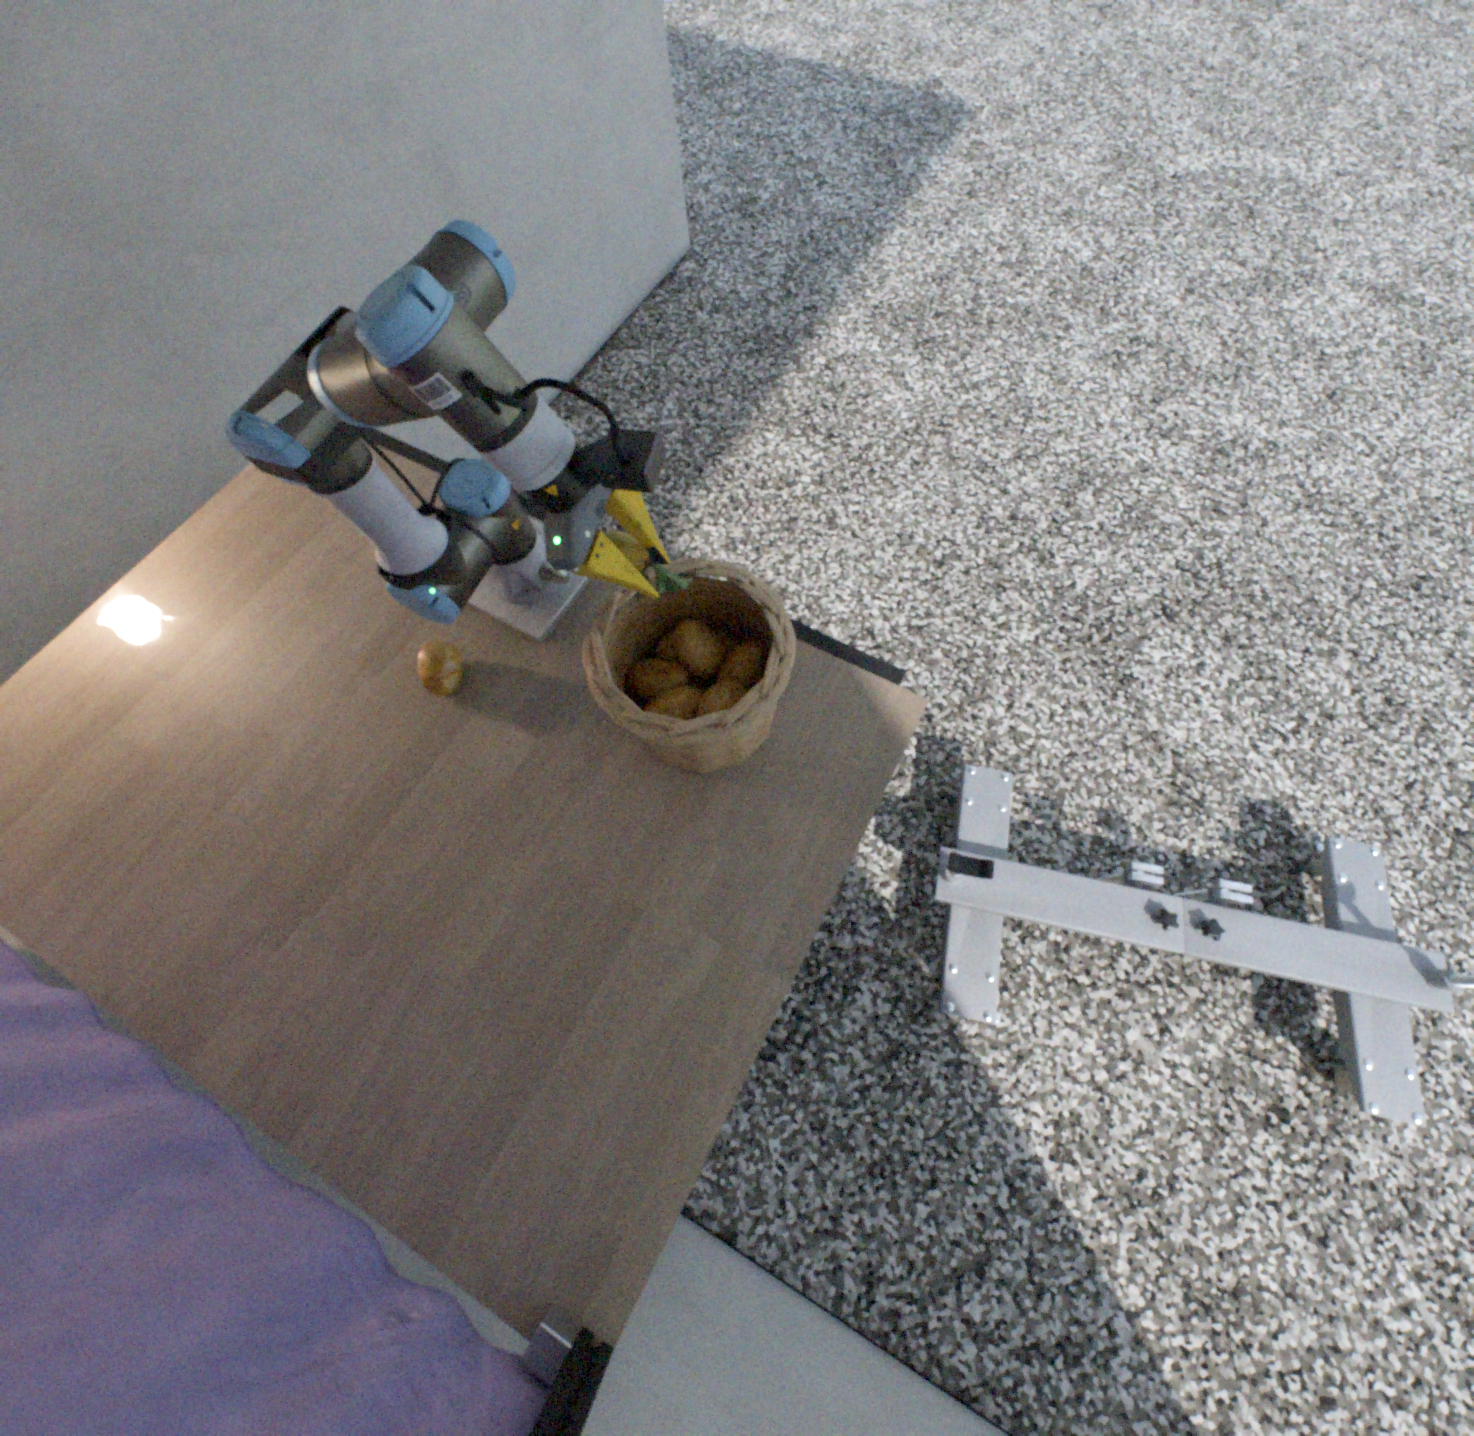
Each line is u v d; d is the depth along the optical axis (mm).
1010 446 2179
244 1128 888
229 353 1342
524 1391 589
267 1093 725
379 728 903
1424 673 1817
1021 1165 1367
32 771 884
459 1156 699
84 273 1099
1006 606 1925
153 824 852
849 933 1560
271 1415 466
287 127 1261
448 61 1474
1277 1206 1333
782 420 2242
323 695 925
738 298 2504
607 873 818
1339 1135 1381
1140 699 1797
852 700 910
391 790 866
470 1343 621
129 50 1033
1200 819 1659
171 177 1143
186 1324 482
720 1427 834
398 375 386
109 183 1078
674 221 2461
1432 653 1842
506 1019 752
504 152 1699
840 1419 980
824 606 1934
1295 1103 1405
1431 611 1897
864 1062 1449
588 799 857
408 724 905
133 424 1251
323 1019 755
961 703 1800
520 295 1957
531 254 1925
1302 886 1589
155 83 1075
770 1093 1427
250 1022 755
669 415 2259
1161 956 1529
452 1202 682
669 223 2440
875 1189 1354
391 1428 503
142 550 1359
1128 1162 1367
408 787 868
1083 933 1402
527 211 1845
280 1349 516
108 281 1130
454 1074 730
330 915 802
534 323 2057
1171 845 1634
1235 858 1618
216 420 1375
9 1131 559
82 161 1041
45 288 1066
